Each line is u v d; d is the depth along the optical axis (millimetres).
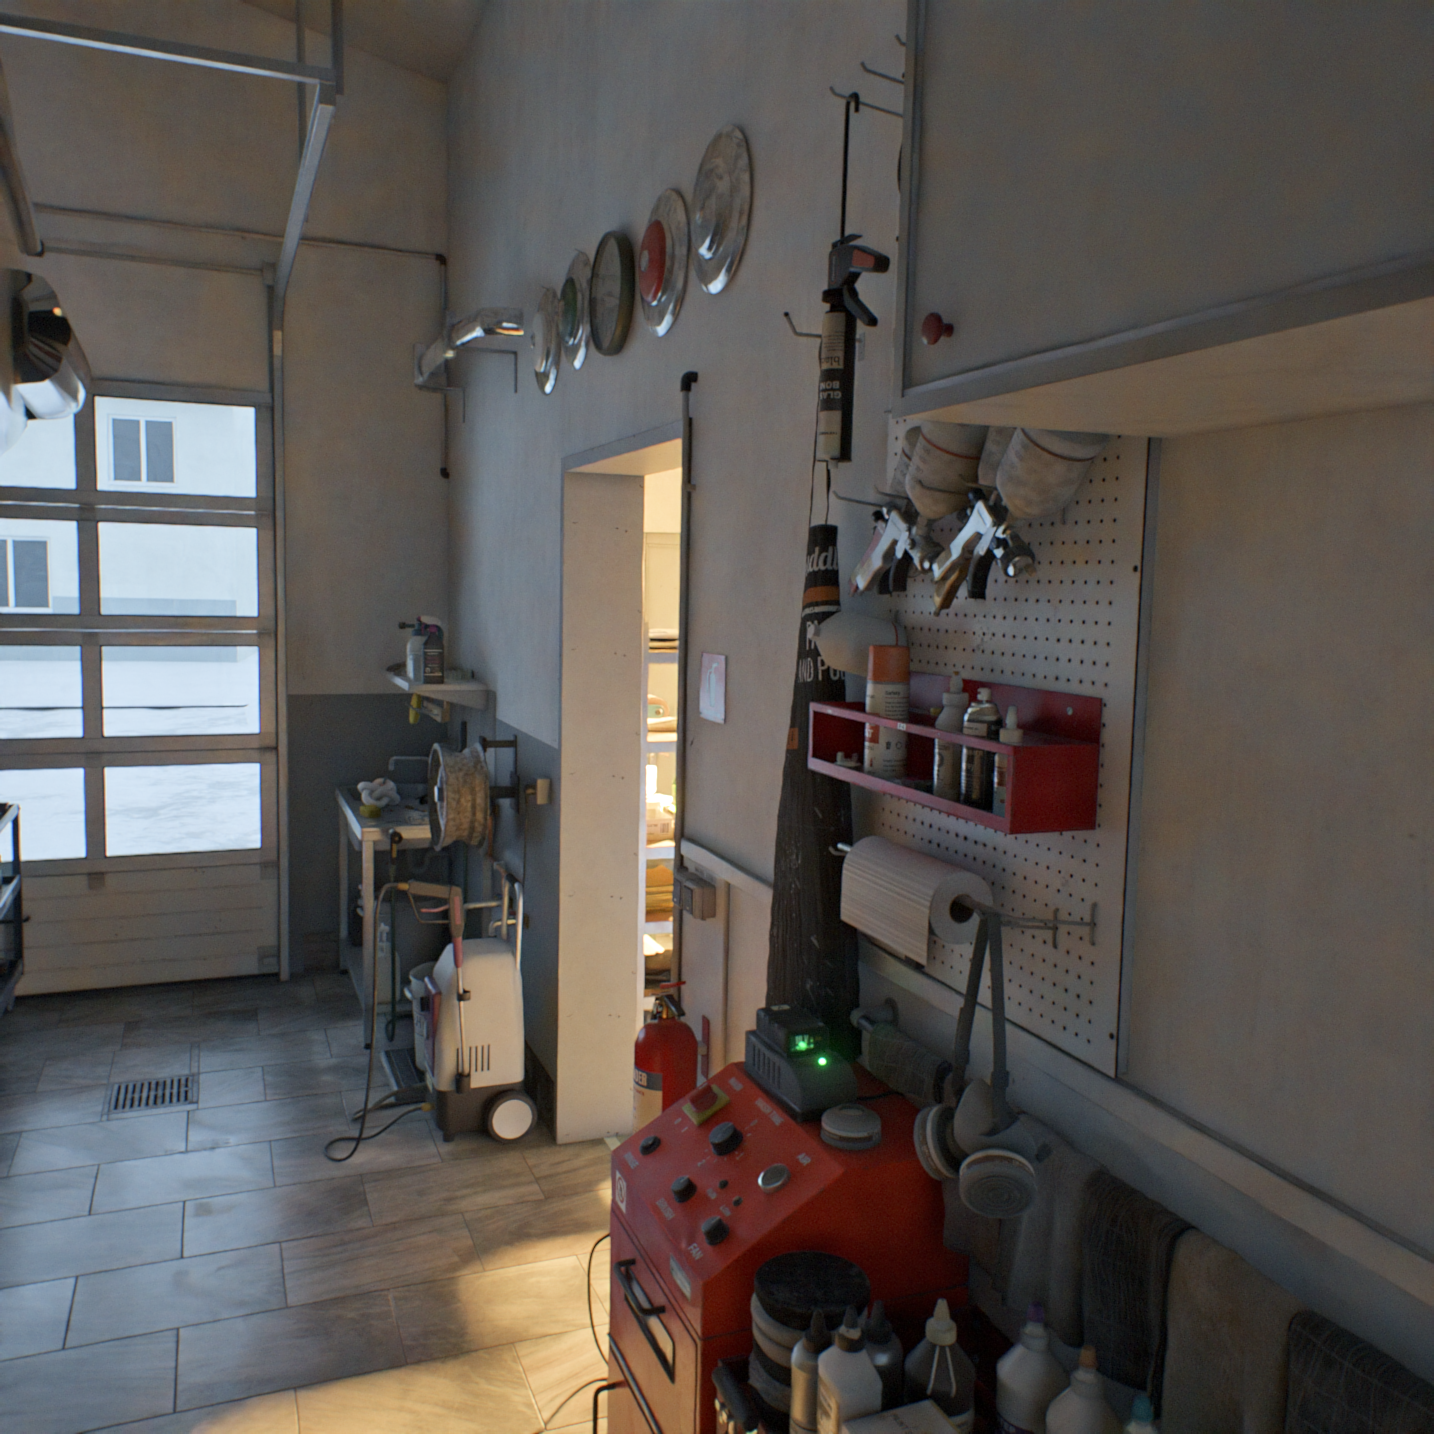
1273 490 1369
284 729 5816
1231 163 928
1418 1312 1224
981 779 1689
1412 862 1219
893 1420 1436
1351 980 1286
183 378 5626
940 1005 1962
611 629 4164
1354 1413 1189
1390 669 1238
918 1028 2074
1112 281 1049
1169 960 1527
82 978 5664
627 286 3354
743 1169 1926
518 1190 3947
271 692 5830
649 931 4394
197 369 5643
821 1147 1884
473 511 5505
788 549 2512
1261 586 1386
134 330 5541
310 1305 3316
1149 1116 1527
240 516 5712
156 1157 4129
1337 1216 1277
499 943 4401
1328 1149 1316
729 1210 1856
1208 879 1465
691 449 3008
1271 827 1378
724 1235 1806
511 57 4681
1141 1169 1580
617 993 4293
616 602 4161
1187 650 1491
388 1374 3039
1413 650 1214
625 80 3434
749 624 2700
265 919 5919
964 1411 1498
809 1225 1800
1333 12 845
